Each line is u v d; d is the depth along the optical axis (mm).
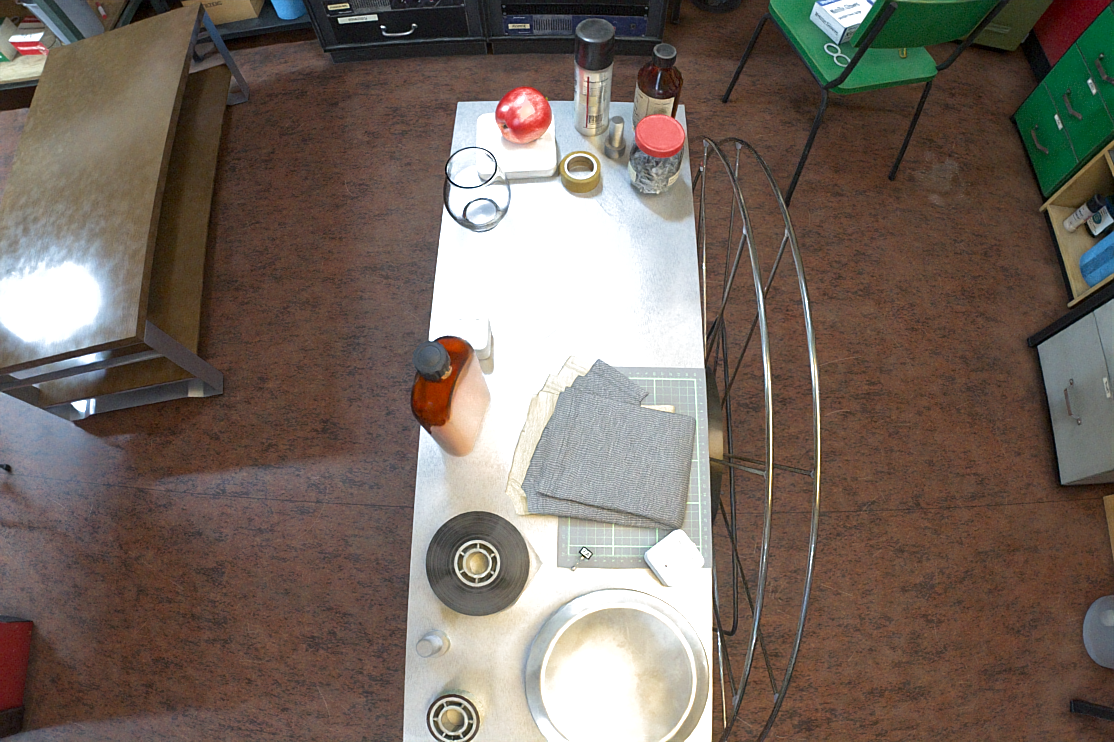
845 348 1713
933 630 1466
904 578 1512
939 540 1540
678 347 771
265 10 2029
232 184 1909
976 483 1586
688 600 678
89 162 1428
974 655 1439
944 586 1501
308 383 1689
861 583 1512
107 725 1379
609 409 723
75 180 1410
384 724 1414
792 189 1785
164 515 1571
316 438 1640
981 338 1723
